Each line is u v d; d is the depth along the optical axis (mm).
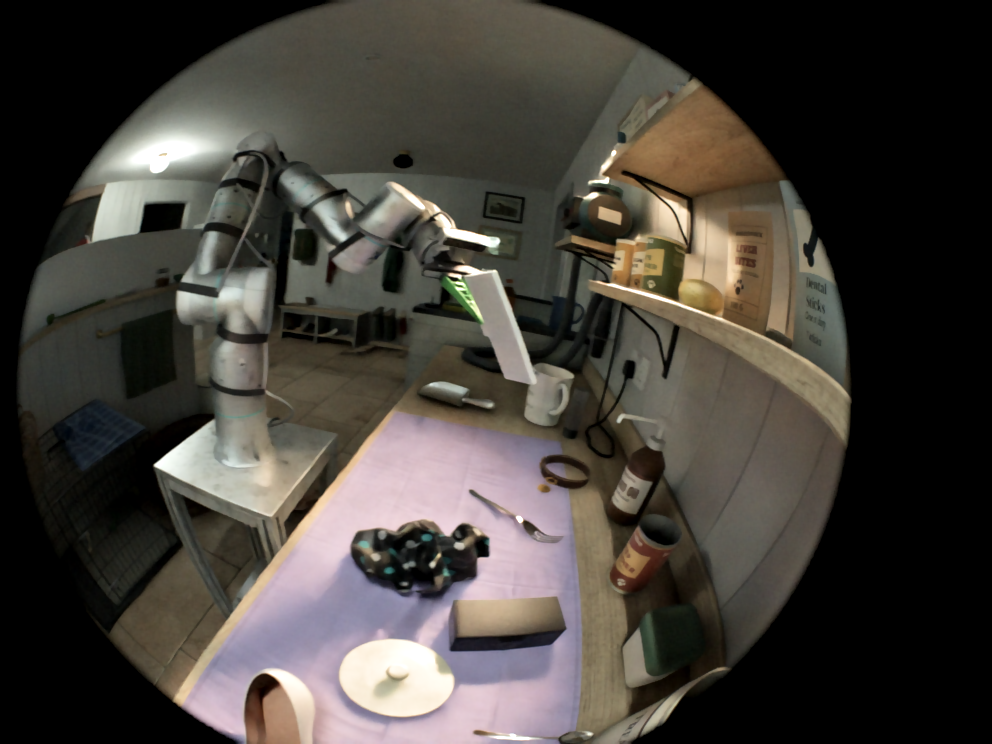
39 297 607
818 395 86
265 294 618
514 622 325
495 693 260
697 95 135
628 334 1004
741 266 268
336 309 4460
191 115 1195
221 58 553
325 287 4666
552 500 635
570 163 2410
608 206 863
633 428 821
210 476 655
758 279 238
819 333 132
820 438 171
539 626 318
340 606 367
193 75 590
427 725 211
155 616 784
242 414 685
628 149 437
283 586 376
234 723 133
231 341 620
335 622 341
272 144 607
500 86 1259
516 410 1022
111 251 1171
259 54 697
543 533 540
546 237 3926
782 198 189
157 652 595
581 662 295
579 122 1498
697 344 563
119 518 1134
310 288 4710
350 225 687
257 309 616
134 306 1334
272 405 2792
